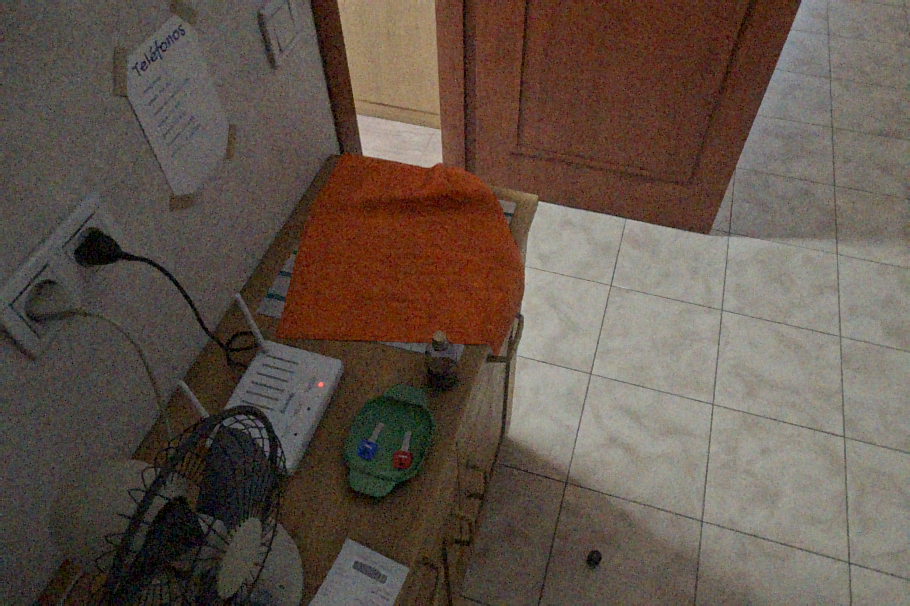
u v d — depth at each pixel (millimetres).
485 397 1110
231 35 827
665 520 1621
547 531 1608
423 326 934
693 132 1916
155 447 830
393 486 778
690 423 1779
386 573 732
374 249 1024
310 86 1049
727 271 2099
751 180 2353
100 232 674
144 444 832
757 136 2499
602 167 2103
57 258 632
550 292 2057
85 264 679
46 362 662
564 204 2276
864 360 1892
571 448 1739
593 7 1725
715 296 2039
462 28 1916
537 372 1882
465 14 1893
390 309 954
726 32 1672
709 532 1602
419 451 814
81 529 512
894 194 2300
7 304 590
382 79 2442
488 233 1038
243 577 550
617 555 1572
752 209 2265
